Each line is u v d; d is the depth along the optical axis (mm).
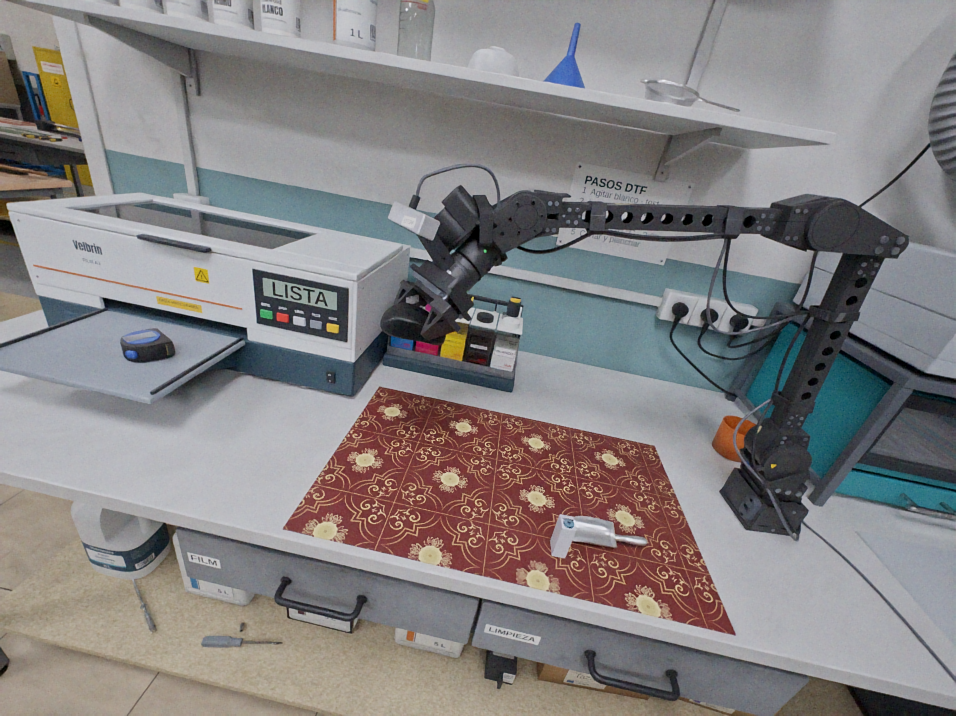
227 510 602
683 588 608
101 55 1070
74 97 1118
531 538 643
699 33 891
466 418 900
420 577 575
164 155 1162
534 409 986
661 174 1004
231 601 1099
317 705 952
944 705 546
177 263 799
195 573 684
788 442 669
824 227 518
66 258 828
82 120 1142
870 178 964
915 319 729
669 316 1129
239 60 1032
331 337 821
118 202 943
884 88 890
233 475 660
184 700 1058
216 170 1161
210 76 1057
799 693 1153
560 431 916
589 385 1144
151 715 1022
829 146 948
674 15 883
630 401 1101
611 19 900
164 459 666
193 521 588
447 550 599
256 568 655
